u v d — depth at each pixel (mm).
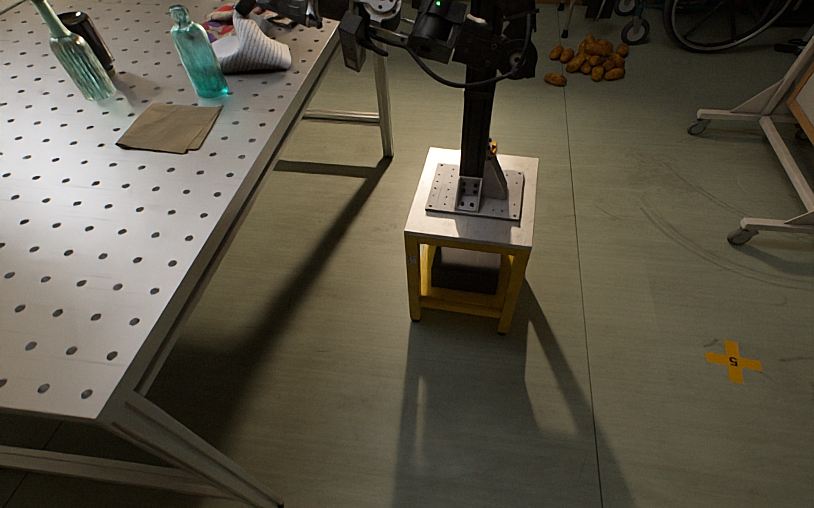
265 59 968
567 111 2300
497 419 1319
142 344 571
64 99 933
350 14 639
